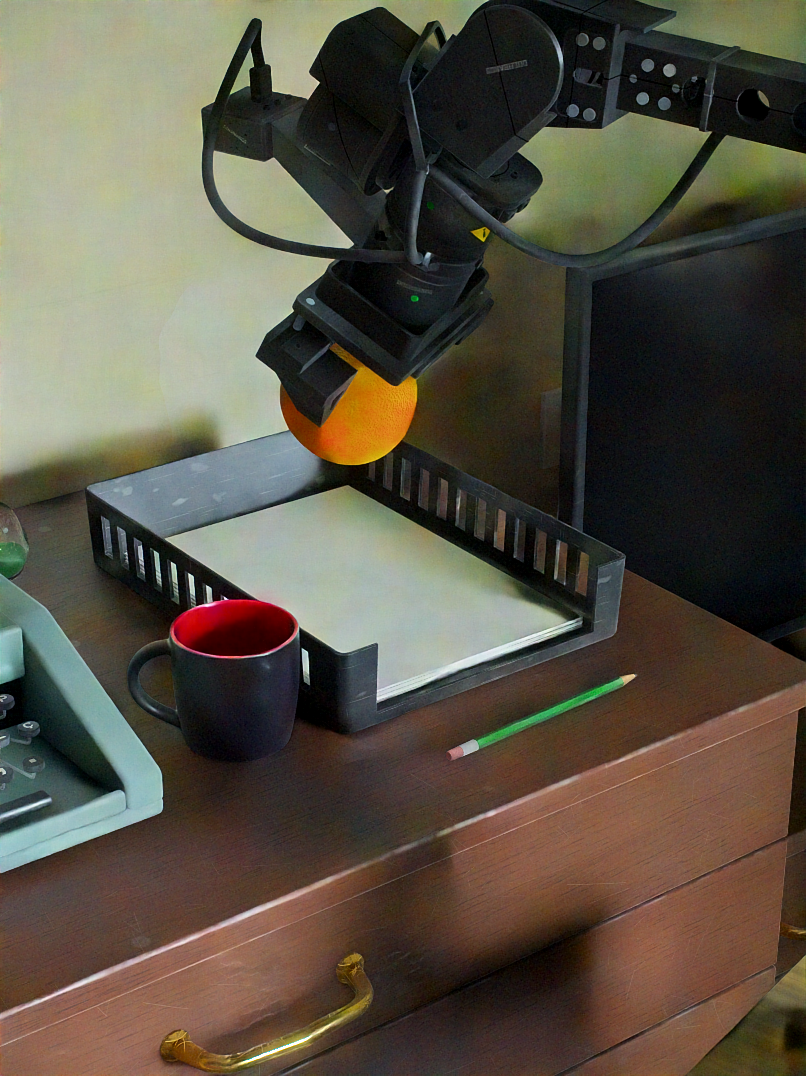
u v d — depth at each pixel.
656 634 1.626
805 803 1.981
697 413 1.980
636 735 1.493
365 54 1.090
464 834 1.397
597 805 1.487
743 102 1.054
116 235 1.818
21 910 1.306
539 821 1.456
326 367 1.158
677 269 1.901
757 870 1.625
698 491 2.017
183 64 1.801
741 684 1.558
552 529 1.657
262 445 1.796
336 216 1.161
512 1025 1.512
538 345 2.152
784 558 2.127
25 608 1.447
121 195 1.807
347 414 1.194
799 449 2.085
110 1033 1.287
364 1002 1.354
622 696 1.542
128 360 1.867
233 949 1.325
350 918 1.378
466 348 2.096
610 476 1.939
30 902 1.314
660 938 1.581
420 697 1.518
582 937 1.526
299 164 1.158
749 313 1.976
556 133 2.072
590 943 1.534
